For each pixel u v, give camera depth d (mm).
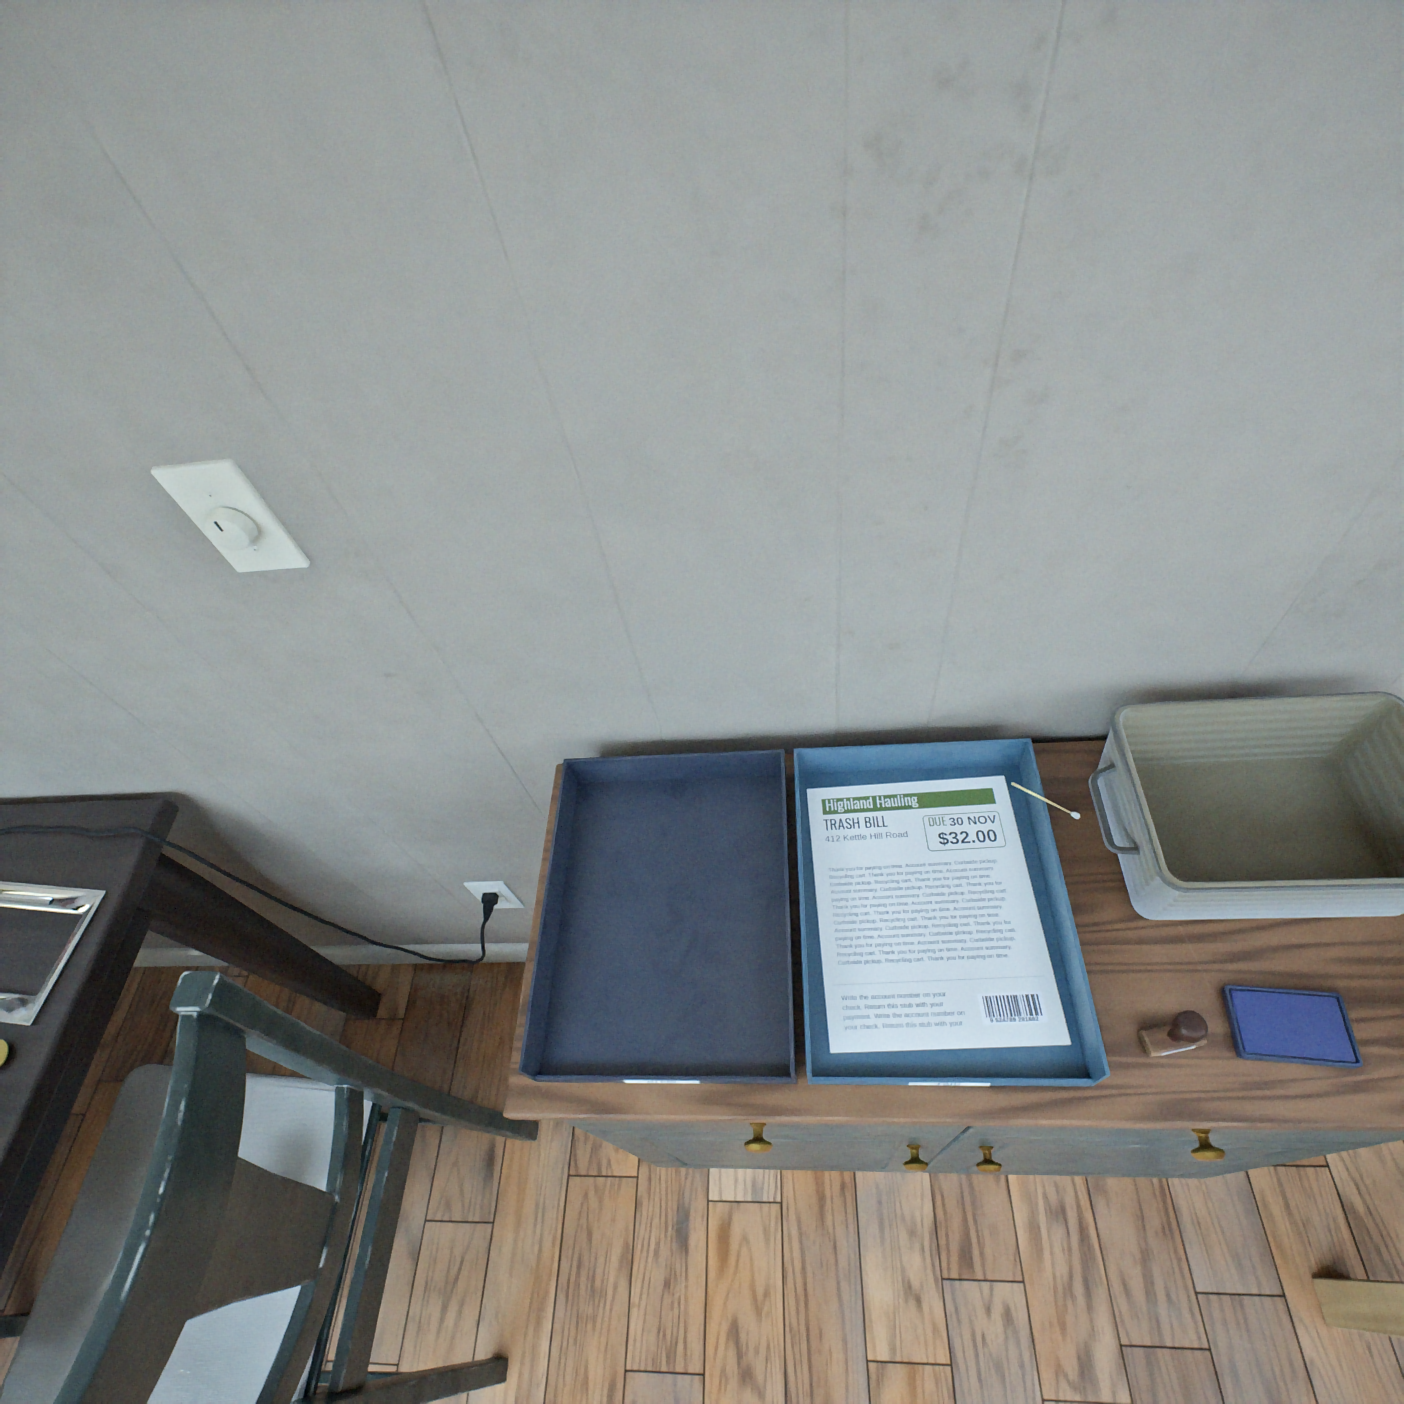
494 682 855
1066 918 742
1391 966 726
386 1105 1122
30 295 513
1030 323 510
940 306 503
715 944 816
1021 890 804
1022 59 398
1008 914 793
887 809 873
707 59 402
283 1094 1117
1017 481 614
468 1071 1557
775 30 391
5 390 572
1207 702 777
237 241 482
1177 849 806
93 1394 539
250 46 402
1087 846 826
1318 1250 1240
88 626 795
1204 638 763
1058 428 574
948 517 646
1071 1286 1254
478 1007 1624
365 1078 989
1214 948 755
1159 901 728
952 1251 1299
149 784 1074
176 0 388
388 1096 1056
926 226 464
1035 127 422
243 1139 1090
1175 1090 695
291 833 1192
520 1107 757
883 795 883
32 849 1038
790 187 449
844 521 653
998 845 834
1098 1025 681
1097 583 705
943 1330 1245
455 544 687
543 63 405
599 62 404
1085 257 476
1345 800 811
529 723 921
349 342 534
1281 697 771
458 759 995
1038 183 444
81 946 949
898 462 603
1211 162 433
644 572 709
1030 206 454
